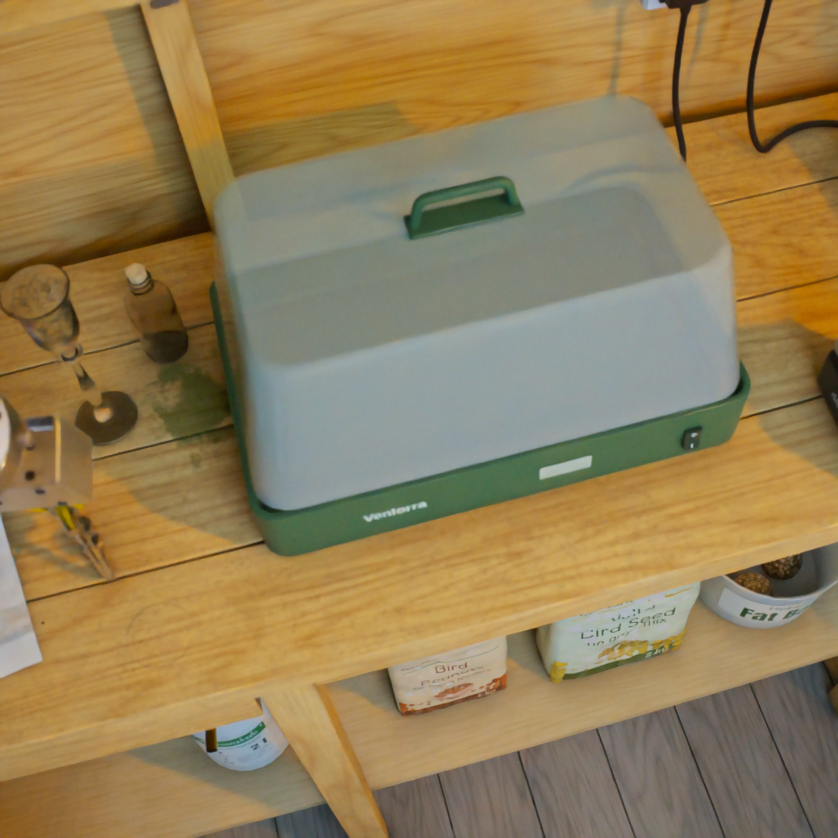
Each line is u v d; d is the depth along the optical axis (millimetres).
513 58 925
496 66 928
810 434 798
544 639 1286
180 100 831
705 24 945
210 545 778
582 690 1330
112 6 516
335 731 914
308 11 832
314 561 766
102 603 757
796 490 773
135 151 903
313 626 738
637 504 775
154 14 761
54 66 811
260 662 725
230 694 720
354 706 1337
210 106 844
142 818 1272
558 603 737
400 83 917
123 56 821
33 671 731
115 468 820
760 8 945
